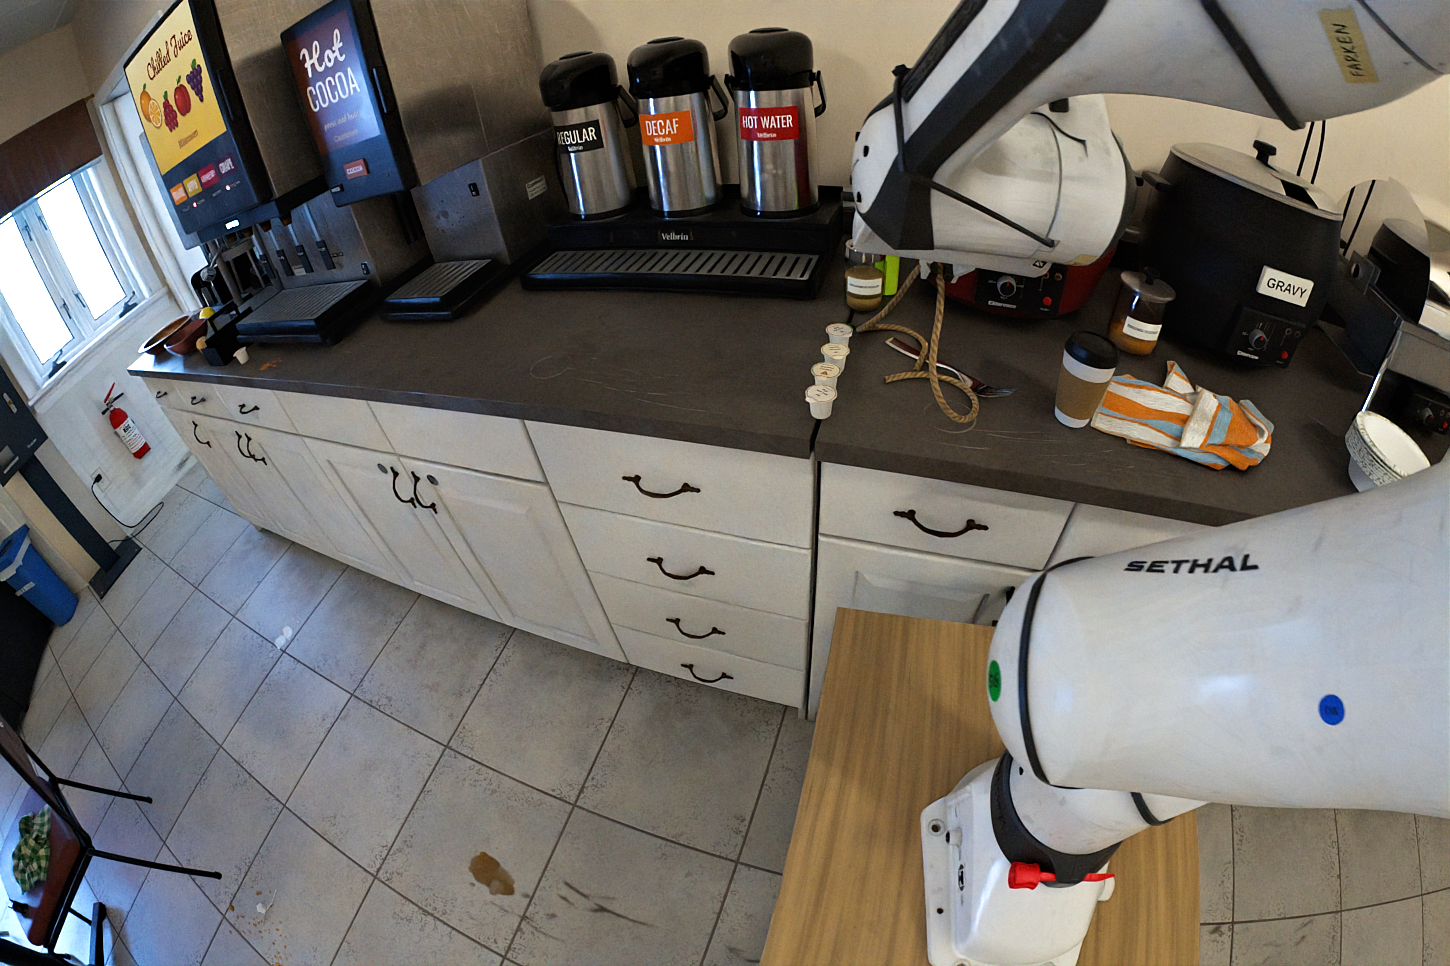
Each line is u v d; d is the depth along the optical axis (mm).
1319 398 594
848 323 786
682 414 680
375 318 1058
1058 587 201
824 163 1016
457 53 765
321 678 1454
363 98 660
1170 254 642
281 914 928
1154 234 669
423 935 940
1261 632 124
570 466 848
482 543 1141
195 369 1100
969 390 650
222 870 984
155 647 1545
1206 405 575
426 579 1428
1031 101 173
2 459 1226
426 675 1455
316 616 1630
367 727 1336
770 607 942
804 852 449
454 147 836
